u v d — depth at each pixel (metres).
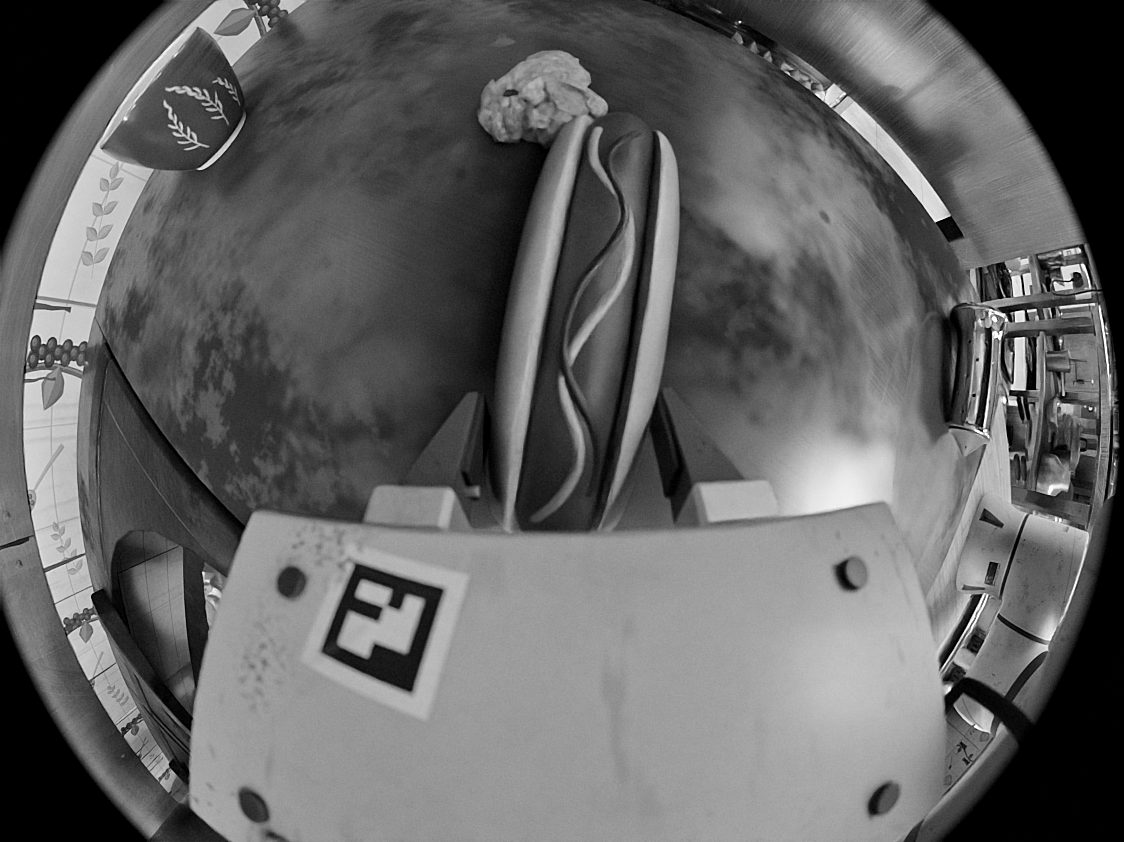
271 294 0.116
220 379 0.118
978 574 0.225
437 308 0.118
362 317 0.117
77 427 0.118
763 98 0.108
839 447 0.123
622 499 0.094
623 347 0.092
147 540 0.267
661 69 0.107
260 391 0.119
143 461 0.118
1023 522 0.155
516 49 0.106
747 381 0.120
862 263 0.116
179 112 0.050
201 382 0.118
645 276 0.090
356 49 0.103
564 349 0.088
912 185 0.653
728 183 0.114
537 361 0.097
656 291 0.088
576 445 0.090
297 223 0.113
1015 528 0.169
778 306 0.118
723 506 0.067
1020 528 0.158
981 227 0.085
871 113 0.101
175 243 0.111
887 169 0.109
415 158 0.112
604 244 0.086
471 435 0.091
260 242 0.113
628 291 0.090
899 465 0.124
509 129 0.103
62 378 0.092
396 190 0.113
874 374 0.120
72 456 0.120
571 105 0.092
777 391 0.121
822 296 0.117
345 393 0.120
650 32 0.104
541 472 0.092
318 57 0.102
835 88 0.398
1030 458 0.371
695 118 0.110
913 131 0.082
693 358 0.119
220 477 0.122
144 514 0.124
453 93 0.109
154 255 0.110
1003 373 0.557
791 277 0.117
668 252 0.089
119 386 0.114
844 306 0.118
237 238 0.113
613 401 0.093
